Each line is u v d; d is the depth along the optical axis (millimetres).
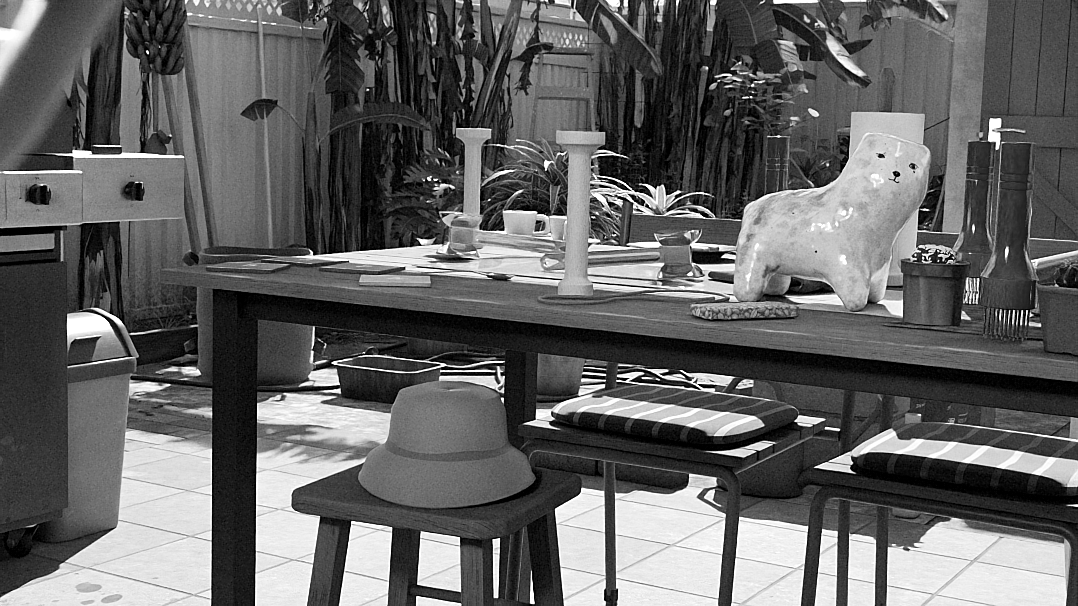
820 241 1758
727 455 2306
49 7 164
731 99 11762
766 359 1626
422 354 6696
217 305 2025
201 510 3612
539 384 5847
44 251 3093
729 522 2299
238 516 2047
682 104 10852
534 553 2124
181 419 4713
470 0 8986
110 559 3189
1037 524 2044
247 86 7918
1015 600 3095
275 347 5842
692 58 10715
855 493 2186
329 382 5990
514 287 1910
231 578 2054
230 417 2030
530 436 2481
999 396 1498
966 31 6138
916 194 1738
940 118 12120
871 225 1741
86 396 3296
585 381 6046
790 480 3898
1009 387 1492
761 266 1794
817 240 1759
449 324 1842
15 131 161
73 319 3371
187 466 4068
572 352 1753
